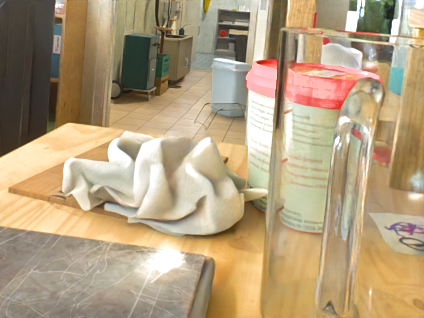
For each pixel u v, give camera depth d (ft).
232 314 0.887
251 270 1.041
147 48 14.777
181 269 0.889
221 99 14.162
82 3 10.049
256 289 0.972
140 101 14.980
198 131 12.147
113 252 0.925
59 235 0.970
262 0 6.719
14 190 1.306
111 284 0.823
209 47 31.060
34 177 1.395
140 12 18.075
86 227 1.162
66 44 9.507
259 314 0.894
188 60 20.121
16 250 0.901
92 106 10.403
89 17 10.355
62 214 1.218
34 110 7.334
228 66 13.925
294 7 2.050
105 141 1.848
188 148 1.309
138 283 0.833
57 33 9.482
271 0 9.978
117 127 11.824
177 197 1.208
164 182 1.174
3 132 7.033
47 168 1.518
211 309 0.896
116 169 1.299
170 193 1.186
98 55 10.342
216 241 1.153
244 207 1.362
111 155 1.382
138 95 15.855
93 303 0.769
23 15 7.043
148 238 1.137
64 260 0.883
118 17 15.780
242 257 1.091
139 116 13.105
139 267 0.883
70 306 0.756
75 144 1.779
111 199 1.239
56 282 0.814
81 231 1.141
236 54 25.053
